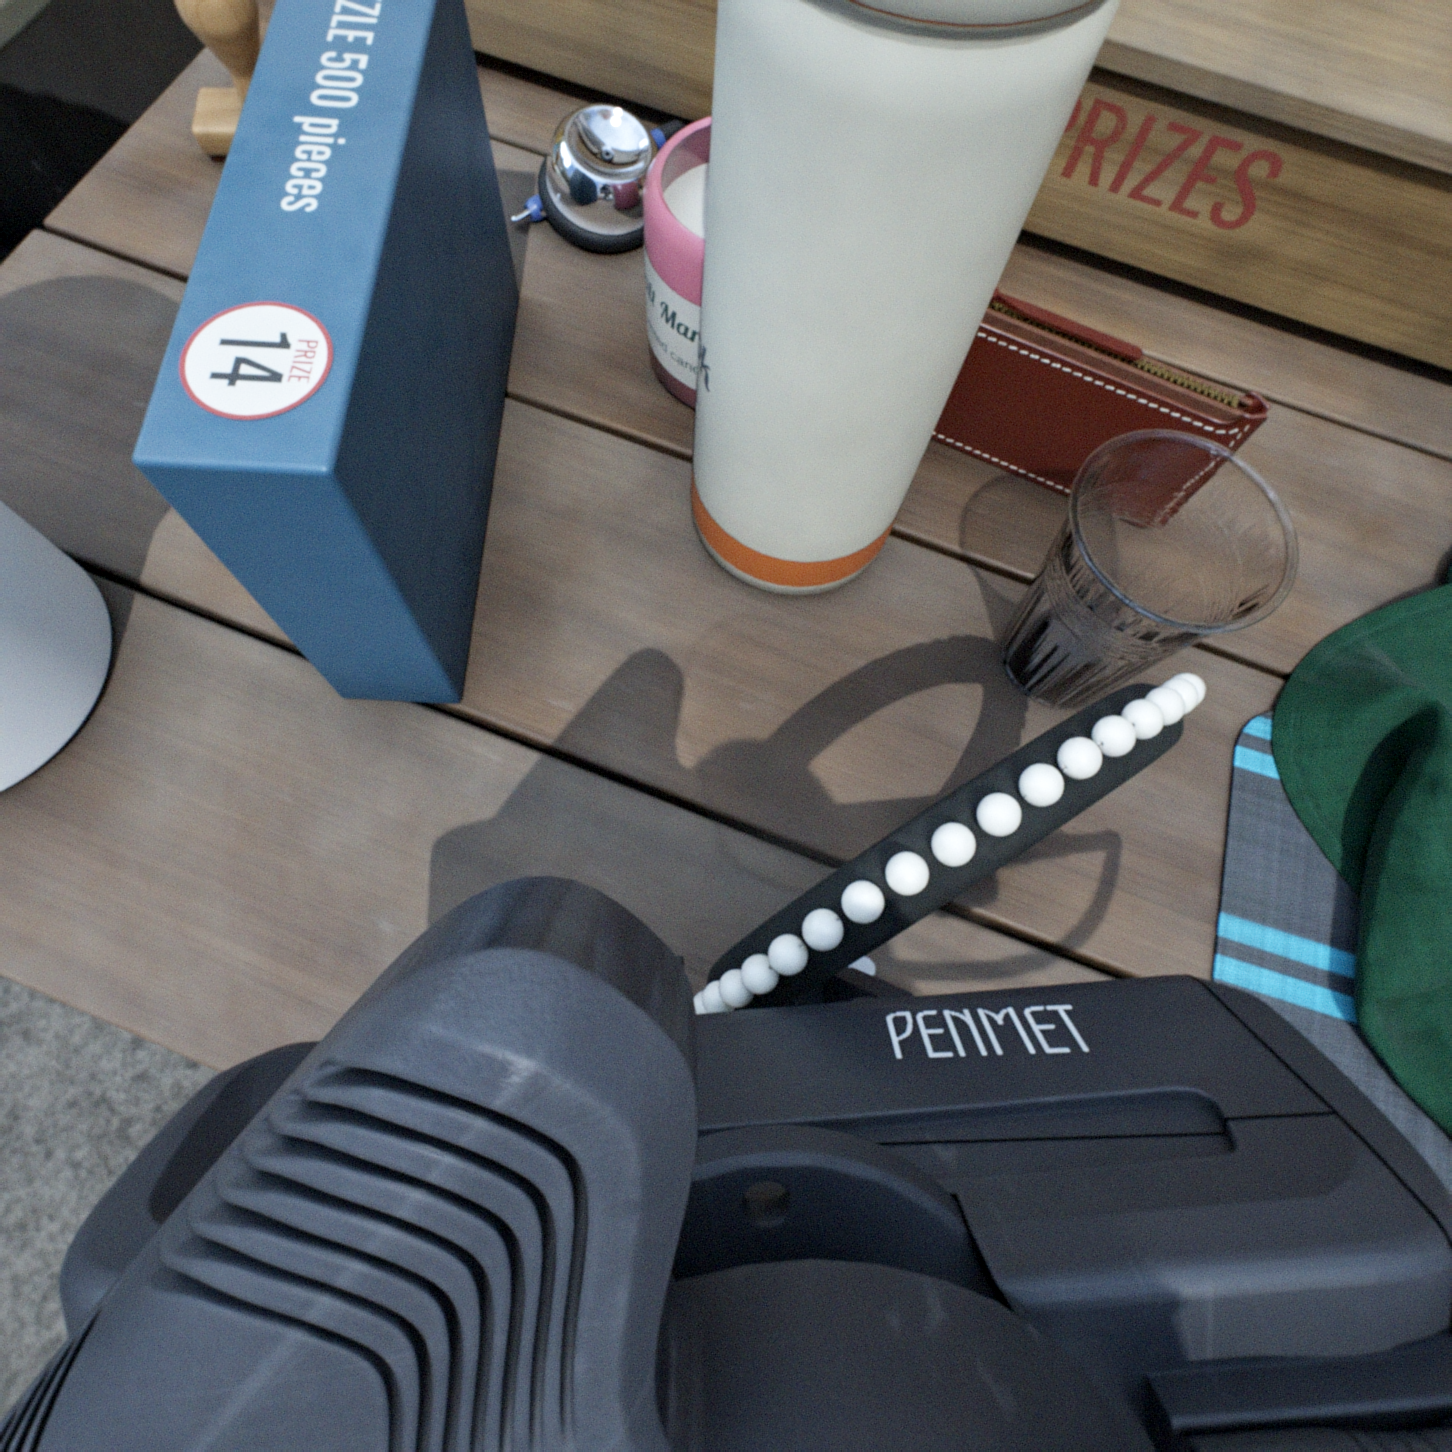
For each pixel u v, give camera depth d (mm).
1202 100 339
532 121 436
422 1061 58
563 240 409
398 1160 58
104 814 304
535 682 330
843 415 245
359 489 212
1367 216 352
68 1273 109
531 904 69
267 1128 66
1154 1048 149
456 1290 61
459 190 287
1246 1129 127
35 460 352
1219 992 165
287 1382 61
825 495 281
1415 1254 106
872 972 298
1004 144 175
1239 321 415
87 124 1048
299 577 239
